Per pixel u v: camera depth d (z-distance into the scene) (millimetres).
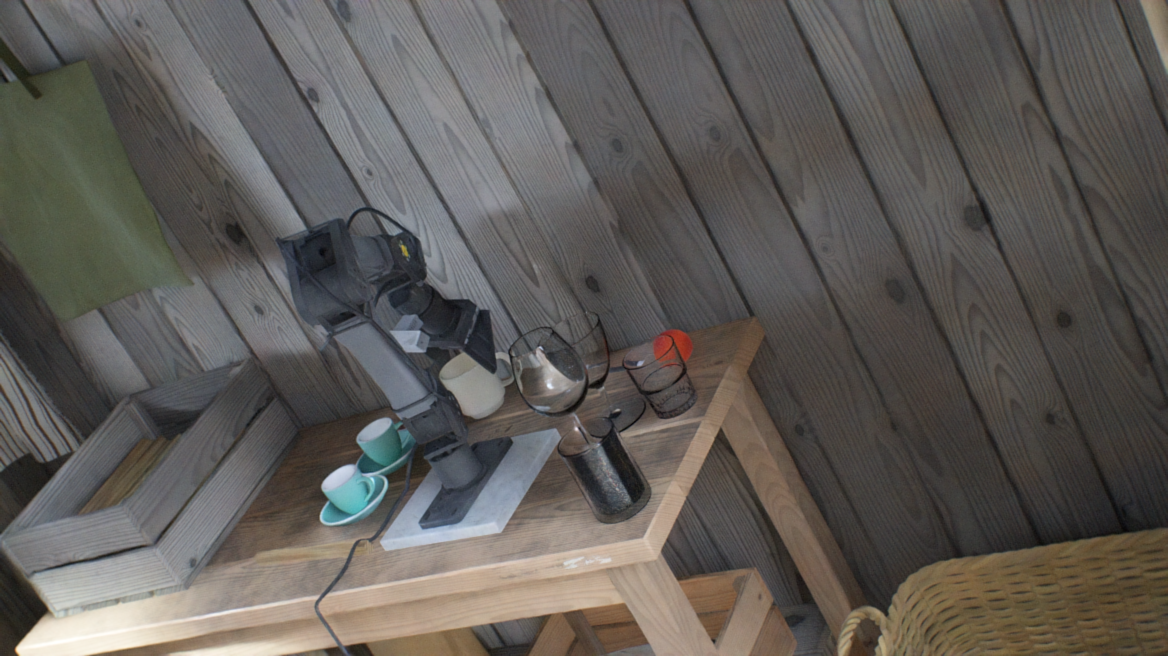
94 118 2740
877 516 2704
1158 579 2578
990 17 2181
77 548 2734
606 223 2576
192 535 2737
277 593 2541
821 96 2329
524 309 2726
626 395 2536
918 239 2399
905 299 2462
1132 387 2409
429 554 2415
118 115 2805
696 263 2557
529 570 2281
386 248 2496
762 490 2651
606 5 2369
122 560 2714
